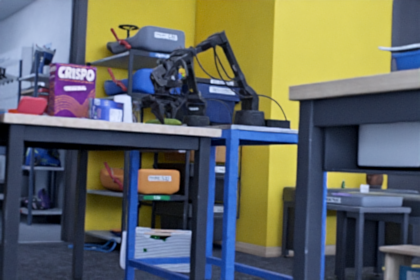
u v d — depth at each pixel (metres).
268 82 4.930
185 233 4.018
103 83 5.426
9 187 2.201
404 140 1.247
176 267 4.011
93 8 5.389
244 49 5.210
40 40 7.976
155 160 5.366
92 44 5.381
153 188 4.725
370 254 4.115
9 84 8.434
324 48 5.146
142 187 4.682
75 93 2.554
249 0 5.188
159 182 4.748
